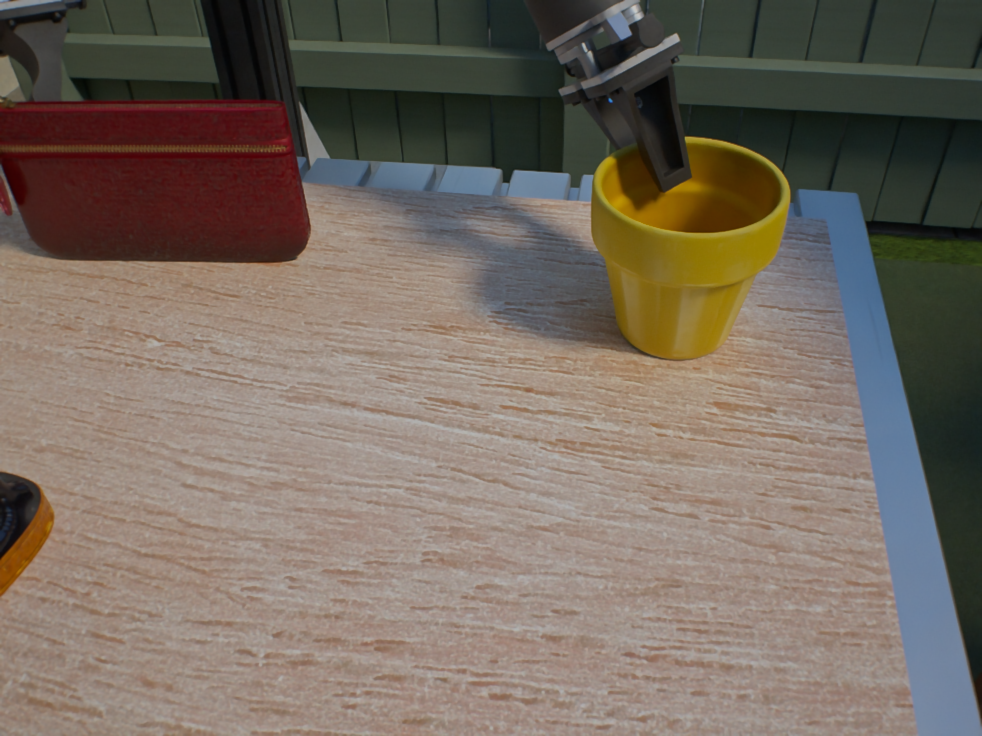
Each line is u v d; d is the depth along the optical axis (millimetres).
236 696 368
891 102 1656
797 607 392
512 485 448
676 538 421
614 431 474
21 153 553
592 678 370
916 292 1756
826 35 1644
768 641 380
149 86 1946
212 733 356
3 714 364
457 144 1915
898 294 1752
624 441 468
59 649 386
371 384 506
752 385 497
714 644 380
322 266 593
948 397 1536
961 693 360
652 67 454
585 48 469
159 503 446
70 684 373
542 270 582
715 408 484
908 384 1563
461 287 571
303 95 1899
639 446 465
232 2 882
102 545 427
